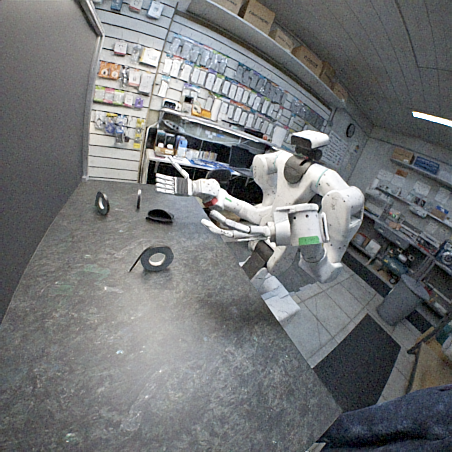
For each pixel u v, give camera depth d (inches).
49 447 4.05
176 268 22.68
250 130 65.76
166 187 26.94
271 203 35.59
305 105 83.29
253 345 16.12
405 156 96.18
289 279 73.45
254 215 34.90
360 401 30.76
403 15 24.37
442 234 81.34
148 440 6.97
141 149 61.05
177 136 66.27
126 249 22.41
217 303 19.79
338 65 69.02
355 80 74.69
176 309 17.39
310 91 79.99
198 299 19.48
